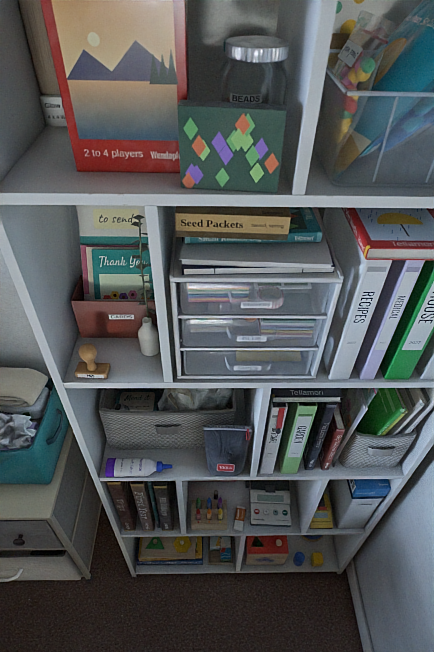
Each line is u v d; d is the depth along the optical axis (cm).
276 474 107.0
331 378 80.6
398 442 100.3
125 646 145.5
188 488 143.2
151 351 83.2
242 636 148.2
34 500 120.3
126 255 83.5
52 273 73.8
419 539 109.6
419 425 99.9
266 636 148.3
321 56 43.1
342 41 63.5
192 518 131.1
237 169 52.2
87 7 44.9
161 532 132.6
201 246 65.7
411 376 81.8
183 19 45.7
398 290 65.7
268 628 150.0
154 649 145.0
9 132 57.5
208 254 64.2
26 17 60.6
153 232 57.2
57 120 69.5
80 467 148.9
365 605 146.8
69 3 44.7
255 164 51.6
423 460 107.8
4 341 120.7
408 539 115.6
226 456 99.9
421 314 69.3
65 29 46.3
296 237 66.0
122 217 83.5
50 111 68.5
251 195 53.6
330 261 63.4
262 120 48.0
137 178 56.4
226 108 47.4
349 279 69.0
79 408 89.5
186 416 101.2
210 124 48.8
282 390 87.4
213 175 53.0
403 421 96.7
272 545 154.0
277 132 48.7
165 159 56.4
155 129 53.7
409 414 95.0
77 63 48.6
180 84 50.1
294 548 165.4
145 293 77.4
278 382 80.2
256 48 46.5
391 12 61.4
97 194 53.1
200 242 65.8
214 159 51.6
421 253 58.9
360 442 100.2
